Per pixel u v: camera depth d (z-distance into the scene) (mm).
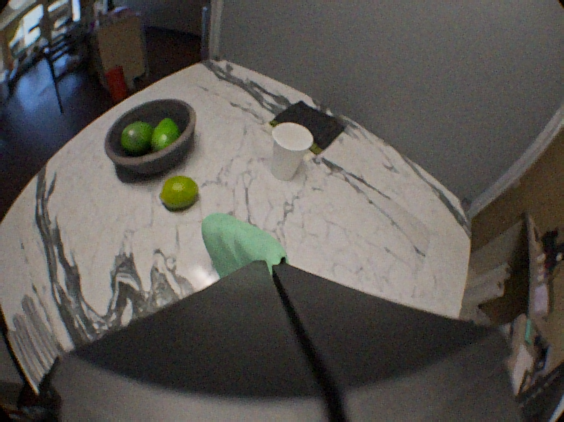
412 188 518
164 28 2571
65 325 214
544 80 154
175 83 580
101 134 433
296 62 571
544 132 226
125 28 1174
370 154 548
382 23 360
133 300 282
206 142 469
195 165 432
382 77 467
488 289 790
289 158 386
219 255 178
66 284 252
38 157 1078
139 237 336
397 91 469
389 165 543
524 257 758
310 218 418
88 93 1579
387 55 416
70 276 262
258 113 550
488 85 295
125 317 264
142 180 392
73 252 285
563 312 279
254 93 599
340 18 405
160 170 385
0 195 764
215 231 177
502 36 182
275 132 386
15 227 246
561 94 124
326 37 466
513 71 219
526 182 624
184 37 2513
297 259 373
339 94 575
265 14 488
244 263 132
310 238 397
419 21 303
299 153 378
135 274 304
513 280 848
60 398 105
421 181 542
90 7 895
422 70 389
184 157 438
